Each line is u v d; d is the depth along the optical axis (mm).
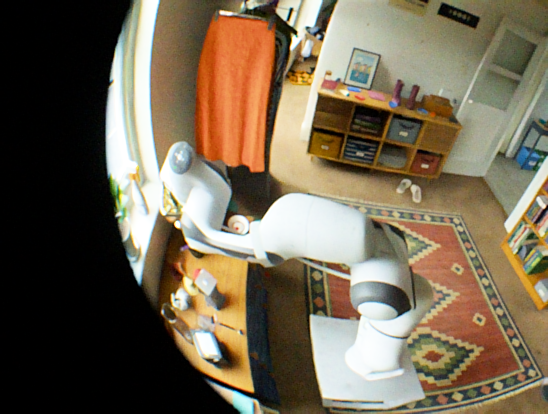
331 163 2858
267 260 355
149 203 454
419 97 3218
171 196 454
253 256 344
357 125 2709
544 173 2827
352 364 686
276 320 1145
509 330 1837
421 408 999
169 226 600
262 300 1088
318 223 399
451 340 1608
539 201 2544
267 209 1895
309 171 2577
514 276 2471
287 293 1378
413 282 494
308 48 4374
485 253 2640
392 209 2673
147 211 411
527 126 4866
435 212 2918
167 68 533
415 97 2954
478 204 3375
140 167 457
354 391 592
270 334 1025
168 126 625
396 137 2914
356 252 412
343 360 706
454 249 2527
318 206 421
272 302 1244
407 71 3021
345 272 1796
